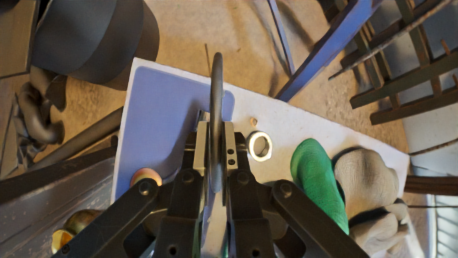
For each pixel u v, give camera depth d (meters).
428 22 0.481
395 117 0.793
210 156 0.117
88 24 0.589
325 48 0.486
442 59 0.351
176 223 0.058
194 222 0.058
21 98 1.125
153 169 0.488
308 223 0.057
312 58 0.551
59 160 1.270
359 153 0.371
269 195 0.076
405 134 0.956
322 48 0.494
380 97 0.793
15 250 0.165
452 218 0.535
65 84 1.333
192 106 0.475
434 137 0.635
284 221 0.069
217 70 0.116
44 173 0.266
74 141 1.228
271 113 0.452
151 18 1.095
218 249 0.466
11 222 0.162
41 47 0.476
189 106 0.476
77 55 0.640
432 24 0.455
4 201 0.154
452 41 0.341
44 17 0.407
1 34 0.419
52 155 1.269
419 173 0.846
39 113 1.187
